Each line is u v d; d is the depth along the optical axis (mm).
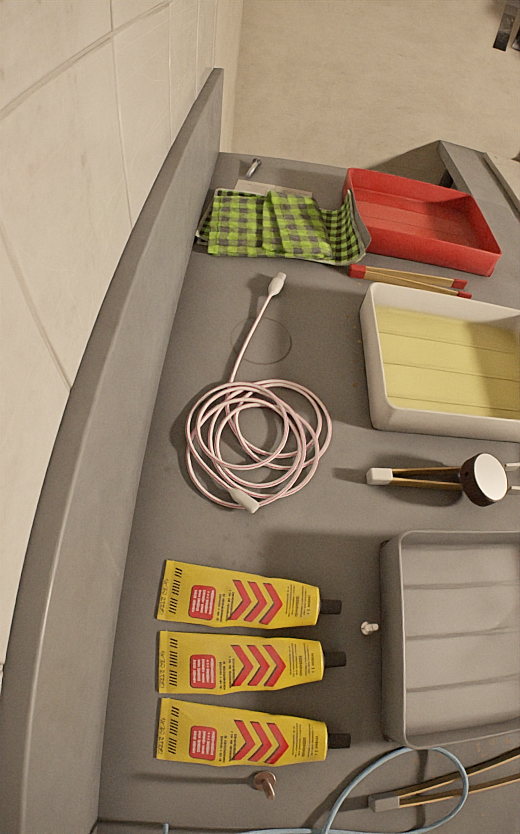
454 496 400
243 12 858
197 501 373
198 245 554
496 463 383
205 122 487
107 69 194
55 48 135
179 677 289
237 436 404
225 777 254
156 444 398
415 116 1078
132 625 311
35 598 175
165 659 298
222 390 437
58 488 205
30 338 176
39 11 113
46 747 156
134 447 344
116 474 292
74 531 210
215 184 643
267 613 309
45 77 139
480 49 863
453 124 1079
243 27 895
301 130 1161
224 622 312
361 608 337
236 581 327
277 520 372
